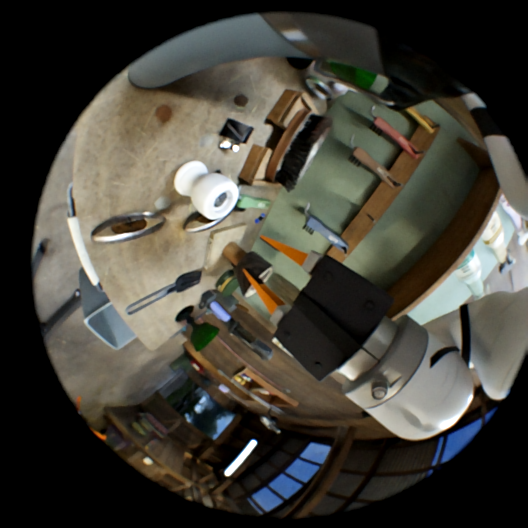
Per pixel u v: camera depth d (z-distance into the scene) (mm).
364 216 385
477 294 207
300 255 136
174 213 219
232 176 278
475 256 183
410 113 171
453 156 178
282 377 1071
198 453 1687
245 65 81
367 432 1104
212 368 2865
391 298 80
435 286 243
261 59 79
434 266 271
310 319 106
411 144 221
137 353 1387
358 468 710
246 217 443
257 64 87
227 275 553
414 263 371
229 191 161
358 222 400
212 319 1187
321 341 102
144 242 193
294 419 1815
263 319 828
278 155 272
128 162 90
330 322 96
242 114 170
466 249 177
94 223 85
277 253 590
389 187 320
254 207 439
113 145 54
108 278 143
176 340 2494
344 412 974
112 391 781
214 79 81
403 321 82
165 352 2292
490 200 101
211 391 3837
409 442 648
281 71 119
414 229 339
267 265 387
